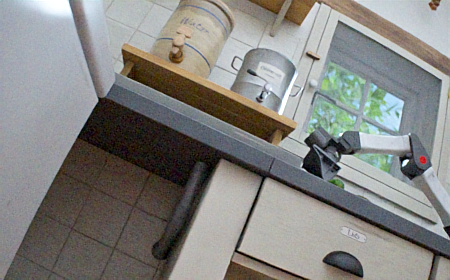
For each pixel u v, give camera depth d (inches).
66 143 21.76
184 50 41.17
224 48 54.08
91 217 43.37
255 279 43.00
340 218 29.24
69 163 44.63
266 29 56.75
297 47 57.01
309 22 59.32
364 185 51.72
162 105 28.24
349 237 28.93
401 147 42.03
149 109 27.91
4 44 11.28
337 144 41.57
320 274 27.55
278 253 27.36
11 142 14.81
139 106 27.81
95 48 19.18
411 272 29.22
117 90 27.80
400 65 65.80
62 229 42.18
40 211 42.19
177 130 27.94
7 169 15.41
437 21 67.47
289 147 50.87
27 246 40.65
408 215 52.72
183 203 31.47
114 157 46.07
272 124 41.32
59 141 20.47
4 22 10.70
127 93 27.91
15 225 18.77
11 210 17.52
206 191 28.46
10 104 13.43
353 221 29.41
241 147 28.60
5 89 12.61
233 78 52.92
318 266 27.70
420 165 40.71
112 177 45.30
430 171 41.11
